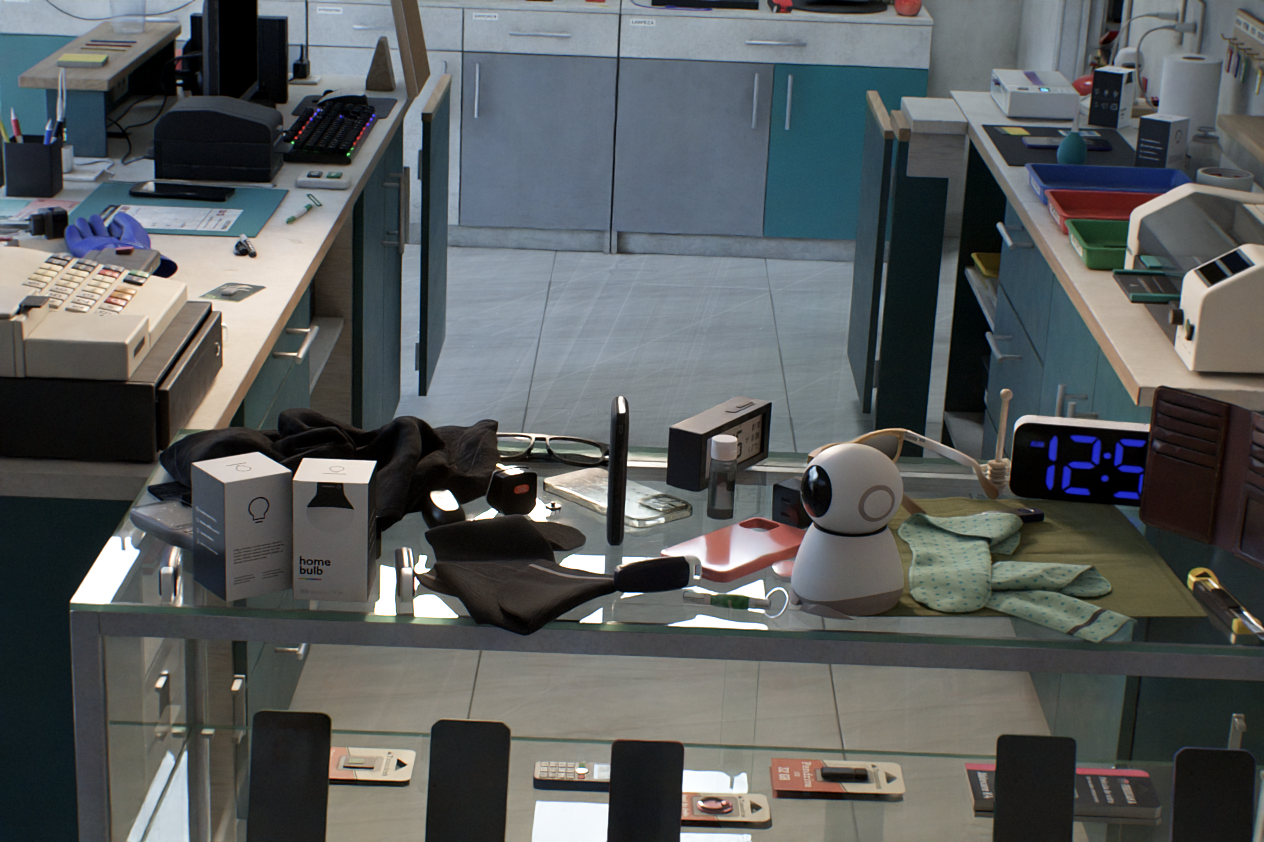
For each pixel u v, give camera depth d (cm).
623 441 222.9
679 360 606.3
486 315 640.4
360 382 456.1
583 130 695.4
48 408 262.5
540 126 695.2
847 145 695.7
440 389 575.6
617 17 683.9
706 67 688.4
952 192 742.8
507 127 695.4
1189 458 232.6
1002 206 522.7
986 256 523.2
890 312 519.2
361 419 458.7
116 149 425.5
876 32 684.2
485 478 238.9
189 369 274.5
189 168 401.5
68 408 262.4
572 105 692.9
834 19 683.1
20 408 262.5
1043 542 232.2
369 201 453.1
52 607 266.4
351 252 447.0
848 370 603.3
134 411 262.4
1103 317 339.8
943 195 510.0
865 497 208.5
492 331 625.6
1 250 290.3
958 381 536.8
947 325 648.1
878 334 636.9
